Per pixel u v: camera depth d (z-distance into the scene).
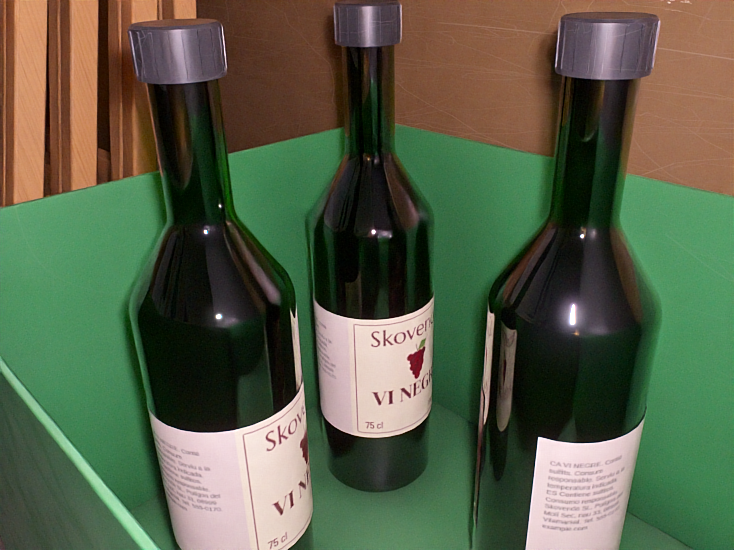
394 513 0.424
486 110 0.451
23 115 0.466
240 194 0.414
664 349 0.365
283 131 0.631
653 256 0.352
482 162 0.416
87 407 0.386
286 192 0.439
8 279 0.333
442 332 0.494
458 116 0.471
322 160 0.453
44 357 0.358
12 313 0.340
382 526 0.414
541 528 0.305
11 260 0.331
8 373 0.192
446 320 0.487
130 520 0.141
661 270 0.351
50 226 0.339
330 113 0.572
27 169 0.479
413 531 0.410
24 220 0.330
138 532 0.138
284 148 0.427
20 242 0.332
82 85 0.499
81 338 0.370
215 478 0.303
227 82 0.675
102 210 0.356
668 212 0.339
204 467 0.301
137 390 0.406
